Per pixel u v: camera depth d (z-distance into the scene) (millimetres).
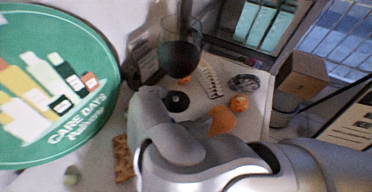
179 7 613
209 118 228
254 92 480
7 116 210
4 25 190
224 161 109
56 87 254
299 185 113
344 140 1164
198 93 454
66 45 254
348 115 1039
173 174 92
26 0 213
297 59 1104
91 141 332
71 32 257
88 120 318
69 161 303
